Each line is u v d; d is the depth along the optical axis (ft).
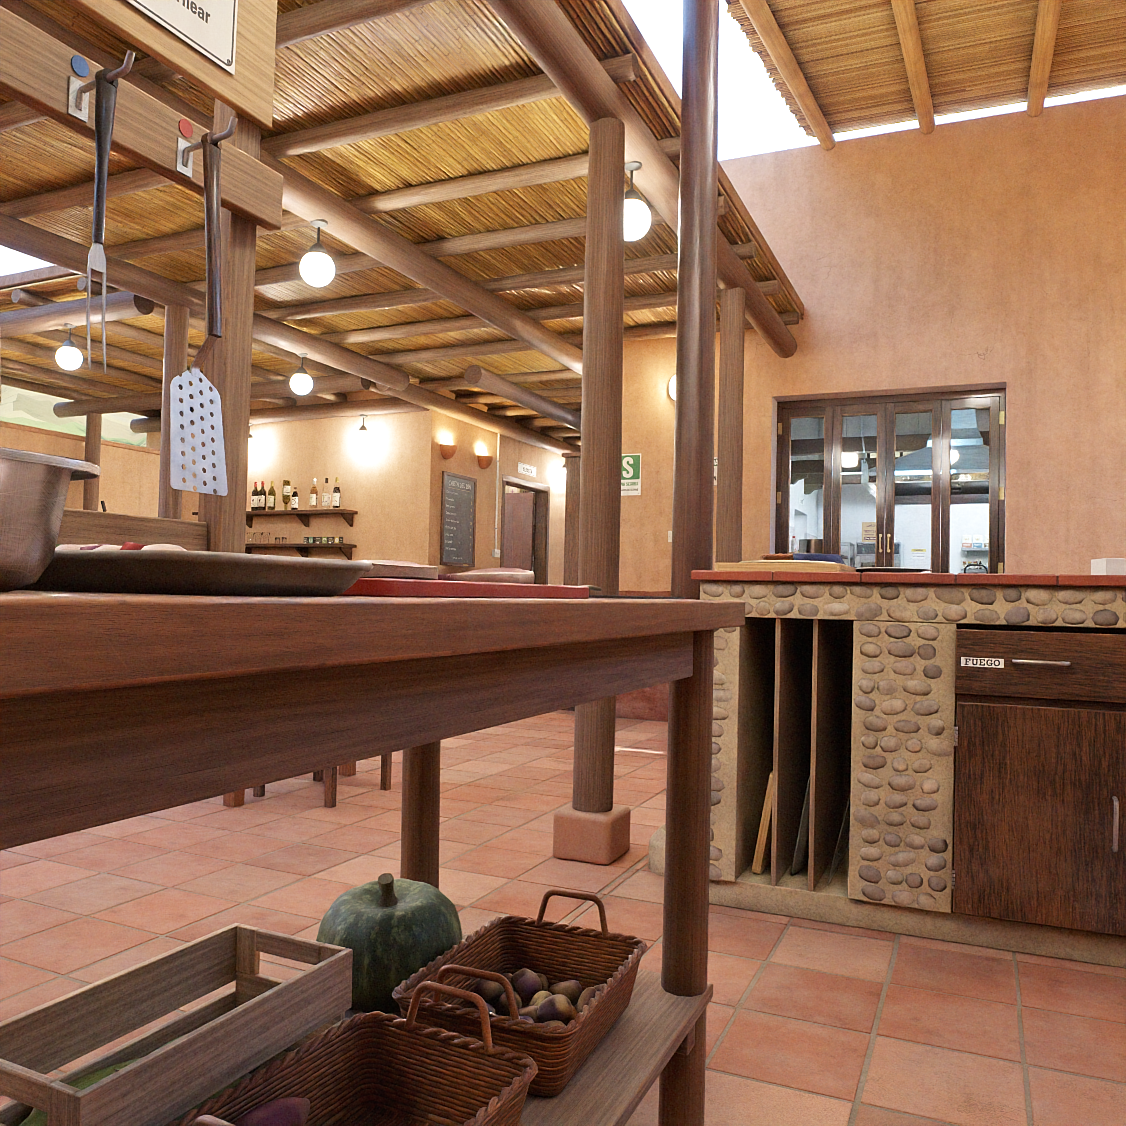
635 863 9.931
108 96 3.189
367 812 11.897
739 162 20.873
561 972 4.670
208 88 3.864
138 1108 2.865
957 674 7.704
